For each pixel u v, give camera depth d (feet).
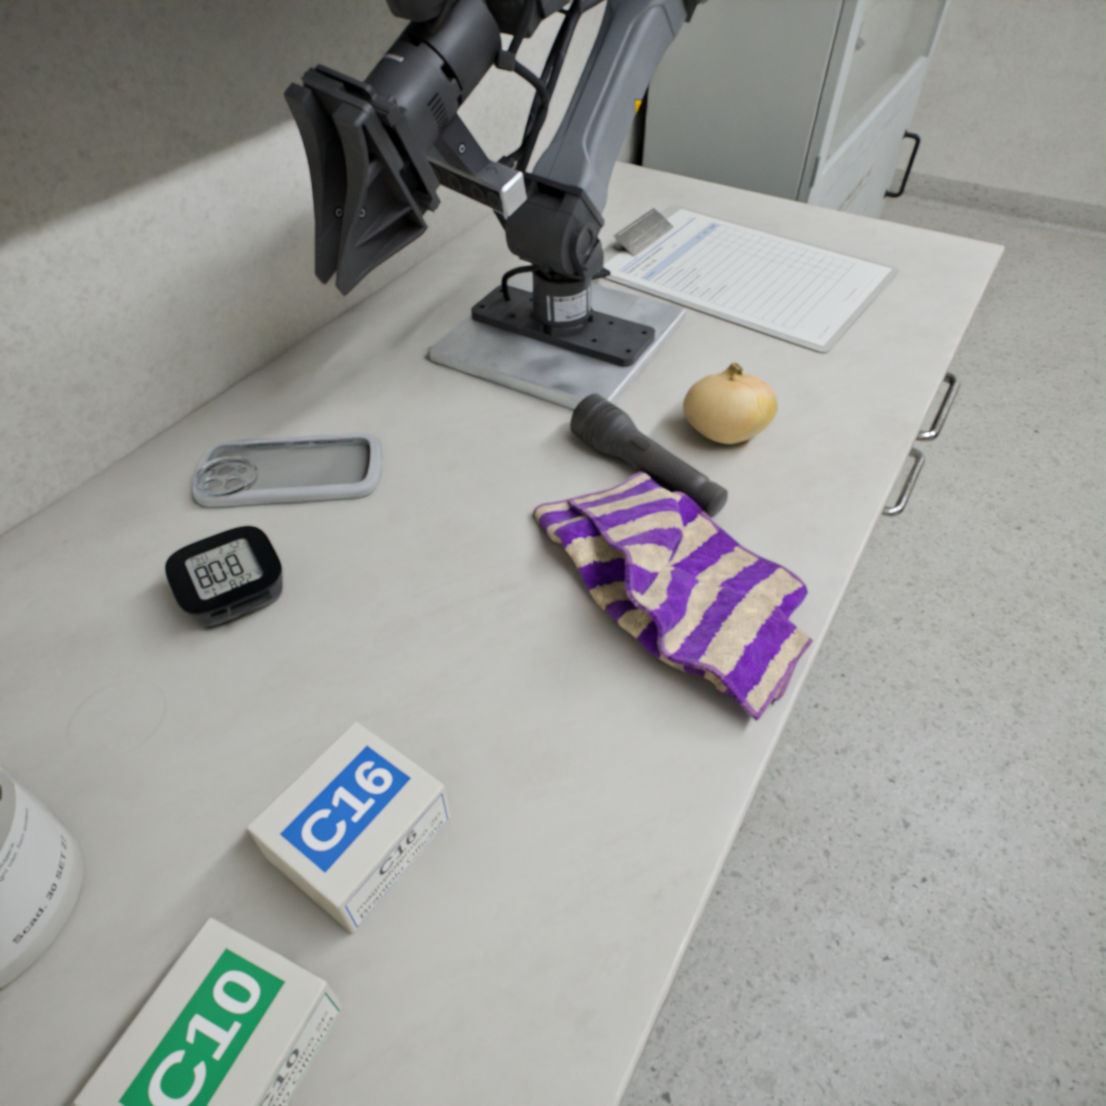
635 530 1.977
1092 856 4.487
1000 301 8.613
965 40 9.089
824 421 2.527
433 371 2.718
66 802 1.648
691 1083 3.743
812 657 1.898
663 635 1.773
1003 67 9.068
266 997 1.267
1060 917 4.264
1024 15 8.715
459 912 1.494
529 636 1.937
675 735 1.750
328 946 1.455
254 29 2.261
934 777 4.799
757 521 2.215
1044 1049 3.858
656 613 1.767
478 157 2.020
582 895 1.515
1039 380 7.612
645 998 1.398
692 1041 3.856
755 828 4.573
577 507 2.151
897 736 4.987
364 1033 1.362
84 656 1.898
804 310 2.967
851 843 4.518
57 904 1.443
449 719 1.777
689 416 2.371
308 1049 1.298
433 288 3.106
